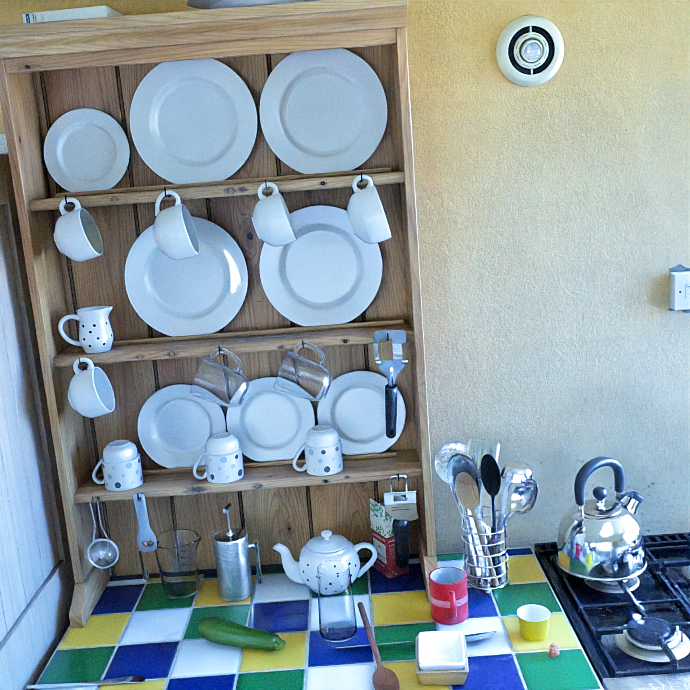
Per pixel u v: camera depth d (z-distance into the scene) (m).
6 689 1.618
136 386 1.998
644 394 2.027
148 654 1.757
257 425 2.009
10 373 1.778
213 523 2.072
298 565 1.959
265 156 1.891
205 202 1.910
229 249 1.909
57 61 1.698
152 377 1.994
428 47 1.857
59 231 1.719
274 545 2.086
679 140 1.903
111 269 1.940
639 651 1.640
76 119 1.858
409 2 1.836
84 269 1.940
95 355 1.843
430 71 1.868
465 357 2.003
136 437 2.025
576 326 1.990
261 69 1.852
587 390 2.024
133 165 1.892
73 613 1.880
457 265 1.958
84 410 1.797
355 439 2.013
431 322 1.985
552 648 1.630
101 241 1.810
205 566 2.095
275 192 1.742
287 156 1.859
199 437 2.012
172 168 1.864
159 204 1.753
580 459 2.059
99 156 1.873
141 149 1.855
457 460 1.891
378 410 2.005
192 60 1.826
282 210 1.711
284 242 1.749
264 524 2.074
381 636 1.757
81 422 2.002
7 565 1.689
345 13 1.653
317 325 1.936
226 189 1.769
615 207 1.933
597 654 1.648
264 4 1.660
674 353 2.006
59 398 1.866
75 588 1.923
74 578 1.930
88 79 1.853
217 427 1.999
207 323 1.937
